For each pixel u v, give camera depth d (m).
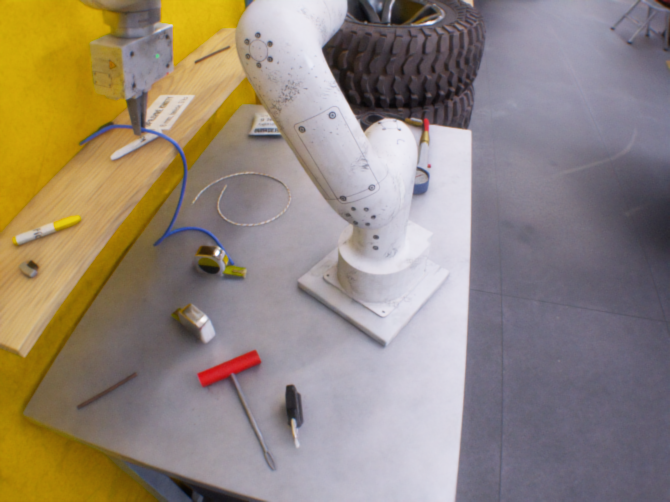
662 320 1.773
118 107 0.732
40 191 0.584
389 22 1.508
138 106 0.604
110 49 0.500
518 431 1.459
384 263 0.664
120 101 0.734
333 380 0.631
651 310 1.813
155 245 0.766
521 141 2.754
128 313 0.707
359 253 0.672
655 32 4.449
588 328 1.756
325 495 0.519
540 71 3.576
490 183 2.434
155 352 0.658
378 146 0.512
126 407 0.592
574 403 1.524
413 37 1.191
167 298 0.731
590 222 2.220
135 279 0.759
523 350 1.690
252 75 0.405
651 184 2.478
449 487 0.524
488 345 1.709
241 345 0.670
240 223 0.860
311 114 0.412
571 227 2.190
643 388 1.549
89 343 0.664
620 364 1.630
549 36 4.268
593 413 1.491
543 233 2.156
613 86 3.467
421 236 0.708
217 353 0.660
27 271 0.468
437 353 0.662
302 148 0.443
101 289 0.742
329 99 0.406
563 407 1.515
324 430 0.579
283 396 0.613
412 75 1.266
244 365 0.627
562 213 2.266
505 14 4.726
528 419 1.489
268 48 0.380
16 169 0.537
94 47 0.503
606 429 1.444
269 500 0.513
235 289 0.746
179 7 0.842
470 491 1.322
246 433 0.574
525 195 2.365
